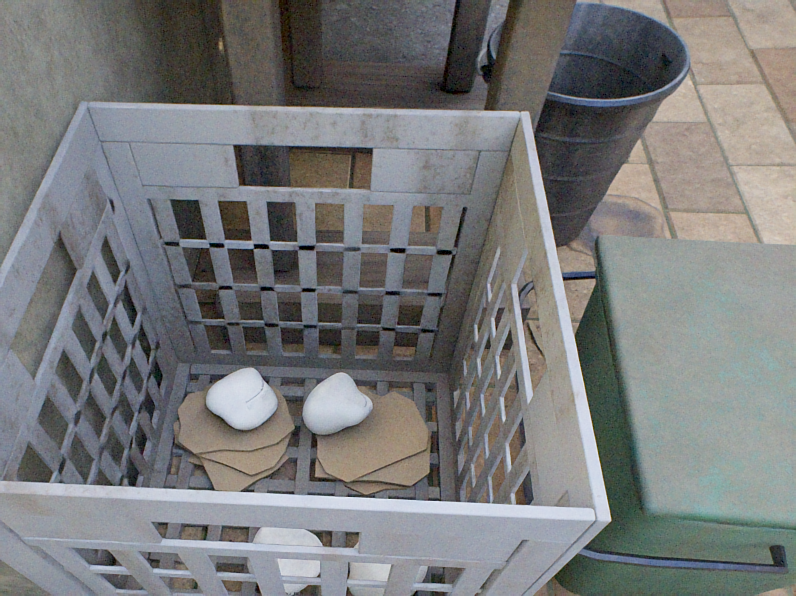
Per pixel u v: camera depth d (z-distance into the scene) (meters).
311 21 0.775
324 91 0.847
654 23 0.655
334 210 0.823
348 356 0.642
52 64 0.398
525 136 0.393
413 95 0.840
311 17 0.771
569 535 0.266
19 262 0.341
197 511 0.266
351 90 0.848
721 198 0.829
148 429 0.578
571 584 0.524
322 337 0.684
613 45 0.693
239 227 0.806
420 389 0.648
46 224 0.369
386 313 0.581
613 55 0.698
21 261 0.343
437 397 0.642
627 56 0.689
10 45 0.352
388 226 0.806
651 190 0.841
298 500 0.257
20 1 0.360
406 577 0.340
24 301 0.348
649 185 0.847
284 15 1.110
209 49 0.763
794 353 0.397
